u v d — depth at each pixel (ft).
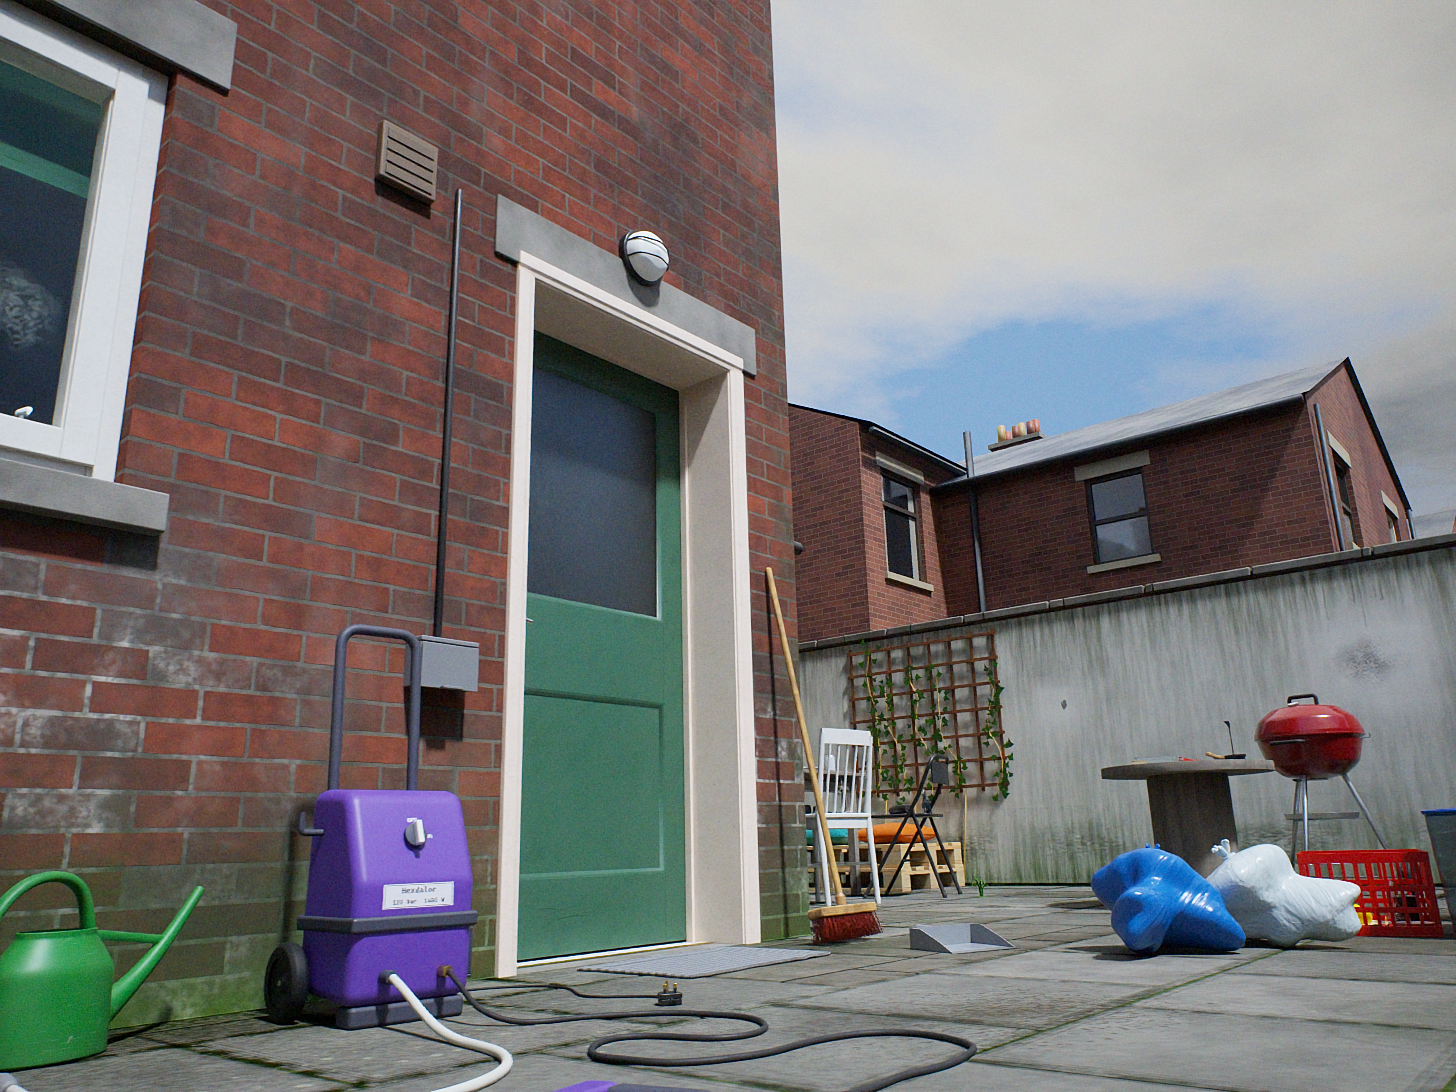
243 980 7.560
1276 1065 4.891
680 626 12.961
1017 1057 5.226
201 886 7.468
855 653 27.269
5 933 6.555
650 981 8.574
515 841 9.492
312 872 7.206
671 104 13.541
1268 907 9.736
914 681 26.082
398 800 7.244
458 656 9.171
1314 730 17.074
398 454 9.403
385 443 9.323
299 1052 5.893
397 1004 6.796
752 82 15.133
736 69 14.877
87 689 7.163
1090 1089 4.528
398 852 7.028
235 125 8.816
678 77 13.773
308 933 7.095
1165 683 22.244
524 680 10.993
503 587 10.003
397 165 9.886
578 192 11.876
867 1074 4.951
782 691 12.932
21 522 7.057
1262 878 9.744
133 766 7.286
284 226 8.981
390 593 9.071
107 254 7.912
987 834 24.126
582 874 11.091
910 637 26.390
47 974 5.784
